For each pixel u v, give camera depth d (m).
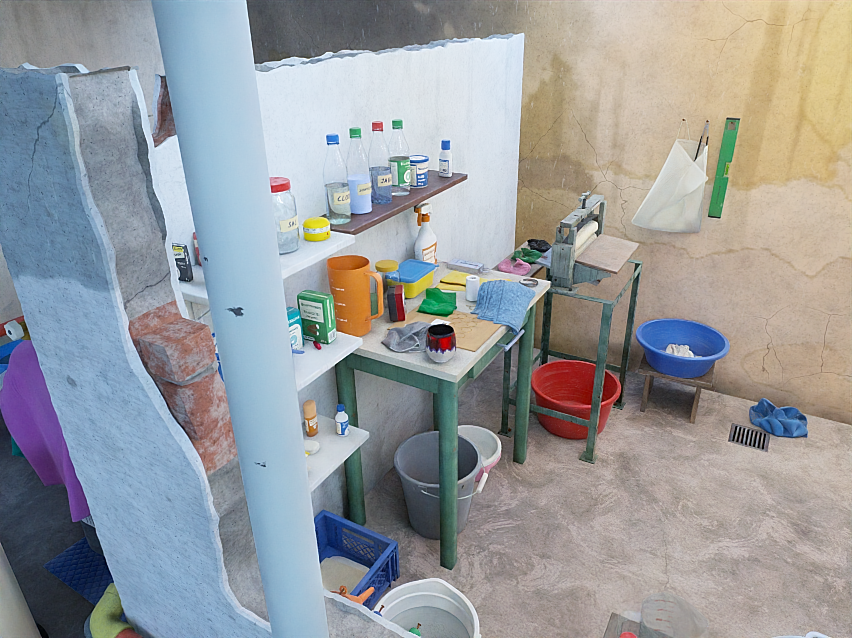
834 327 2.606
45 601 1.998
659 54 2.535
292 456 0.713
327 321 1.694
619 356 3.156
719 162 2.545
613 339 3.136
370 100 1.905
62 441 1.676
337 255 1.924
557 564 2.086
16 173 1.043
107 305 1.063
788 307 2.666
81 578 2.070
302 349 1.703
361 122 1.889
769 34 2.326
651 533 2.198
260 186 0.582
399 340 1.857
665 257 2.845
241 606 1.292
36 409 1.841
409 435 2.617
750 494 2.360
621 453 2.589
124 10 3.309
